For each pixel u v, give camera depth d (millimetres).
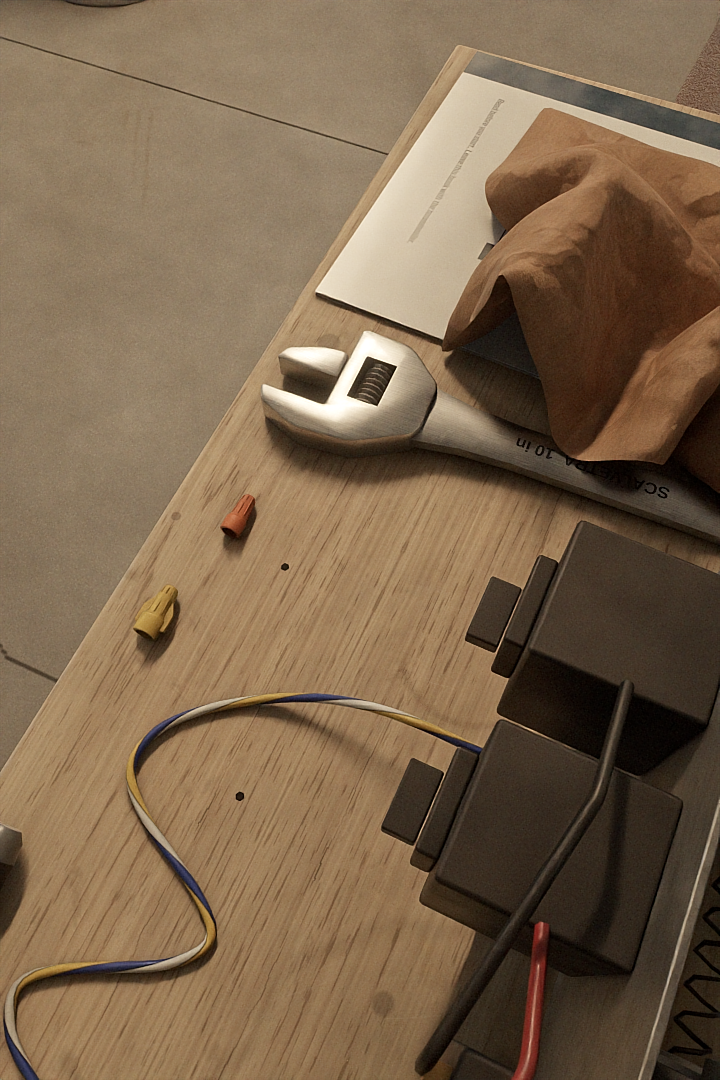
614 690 289
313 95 1846
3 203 1732
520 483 446
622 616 297
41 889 368
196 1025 345
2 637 1341
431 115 563
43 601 1365
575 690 303
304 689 402
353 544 434
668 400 407
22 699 1299
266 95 1850
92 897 366
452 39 1913
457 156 542
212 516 442
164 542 436
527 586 323
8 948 359
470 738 391
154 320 1598
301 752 390
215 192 1732
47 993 351
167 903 365
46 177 1761
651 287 466
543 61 1876
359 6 1968
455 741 365
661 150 534
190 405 1517
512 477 448
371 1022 344
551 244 413
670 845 268
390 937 357
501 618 341
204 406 1515
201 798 383
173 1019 346
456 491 445
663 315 472
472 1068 230
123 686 405
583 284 419
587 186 433
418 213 523
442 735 367
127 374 1548
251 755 390
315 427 443
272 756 390
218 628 416
